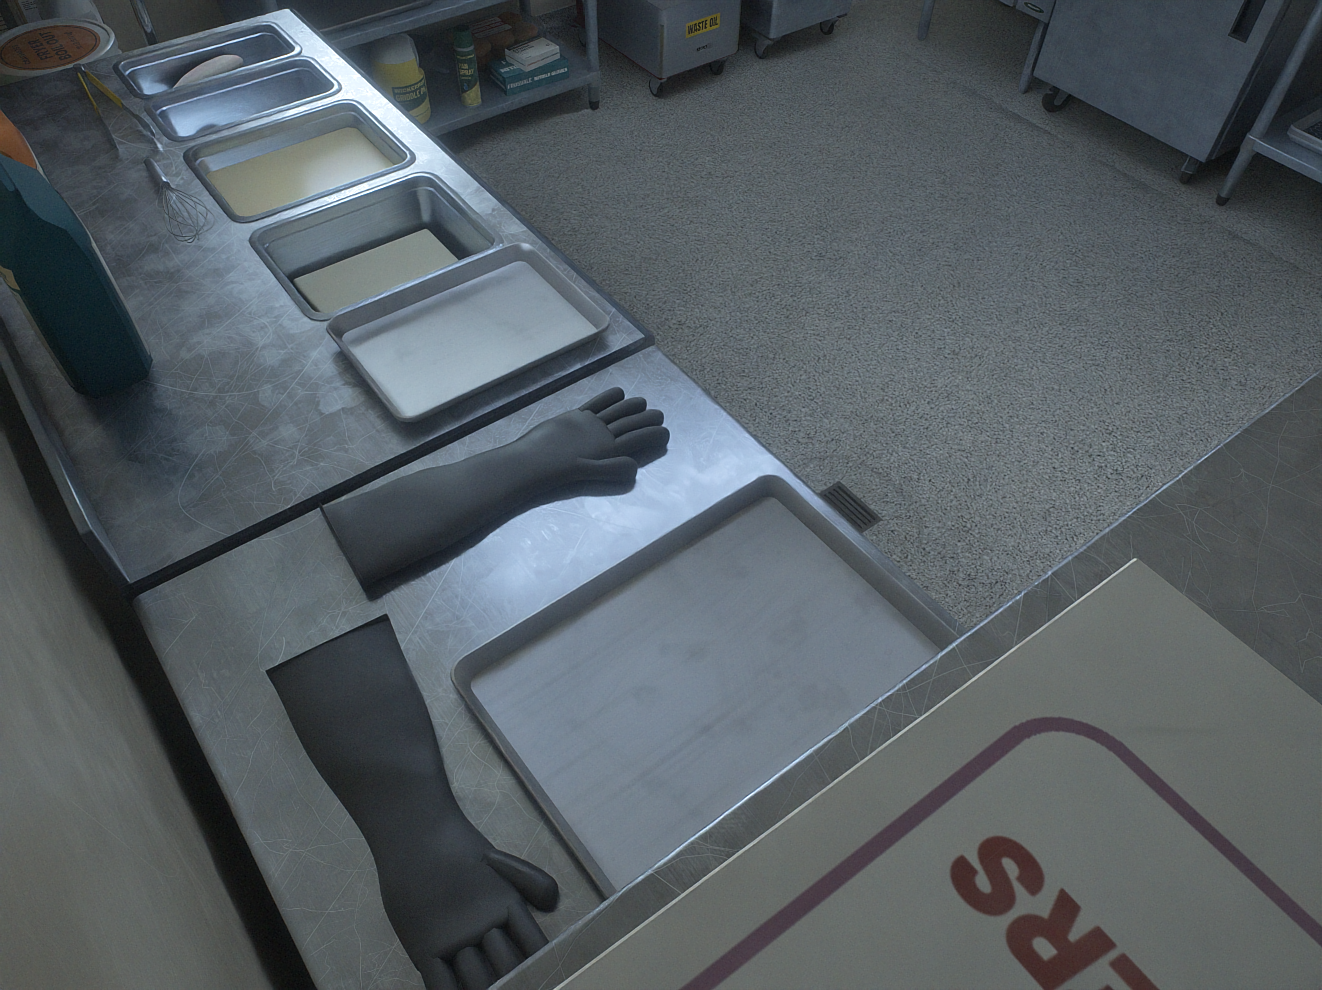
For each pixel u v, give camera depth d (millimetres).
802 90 3620
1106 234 3075
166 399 1286
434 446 1260
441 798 919
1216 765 290
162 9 2958
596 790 953
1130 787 285
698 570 1122
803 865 269
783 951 255
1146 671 310
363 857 909
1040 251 3013
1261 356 2720
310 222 1557
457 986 820
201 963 671
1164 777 287
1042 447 2486
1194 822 279
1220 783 286
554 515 1172
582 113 3491
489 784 956
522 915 854
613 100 3552
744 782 961
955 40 3892
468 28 3068
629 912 328
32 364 1324
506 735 987
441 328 1383
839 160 3322
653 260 2953
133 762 825
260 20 1973
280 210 1555
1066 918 261
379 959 853
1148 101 3153
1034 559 2260
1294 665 392
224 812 1218
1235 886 267
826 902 263
